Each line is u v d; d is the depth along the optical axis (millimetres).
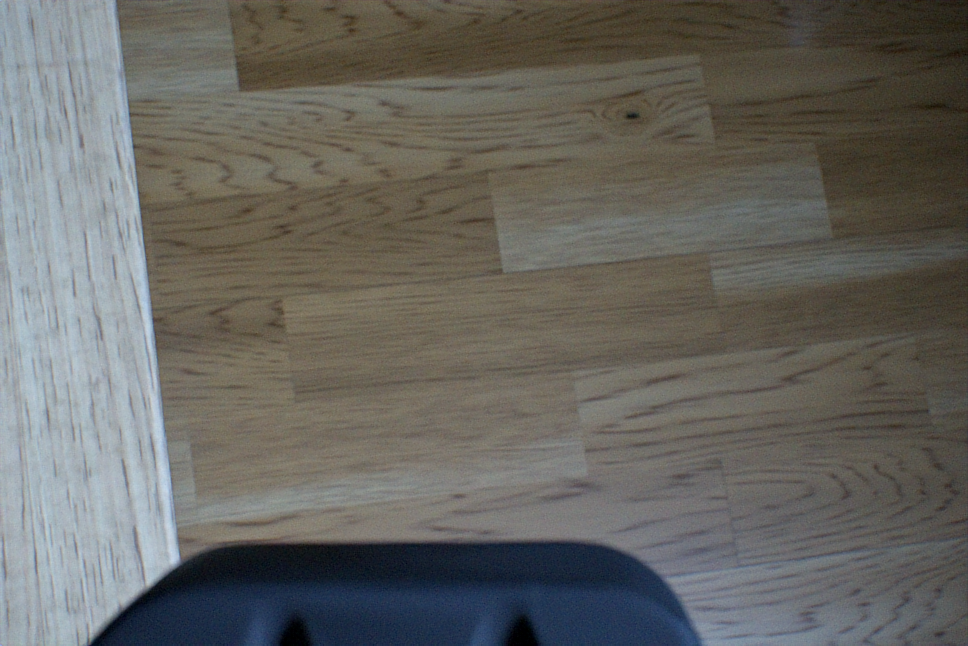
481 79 1418
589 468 1363
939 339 1426
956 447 1408
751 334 1404
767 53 1458
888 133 1458
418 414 1353
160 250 1352
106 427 657
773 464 1384
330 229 1374
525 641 149
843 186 1442
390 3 1421
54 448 653
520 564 159
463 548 169
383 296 1369
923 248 1440
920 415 1410
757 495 1377
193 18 1395
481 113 1412
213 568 157
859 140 1453
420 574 153
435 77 1413
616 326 1390
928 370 1419
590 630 148
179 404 1329
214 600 148
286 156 1382
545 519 1350
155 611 148
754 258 1418
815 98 1455
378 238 1378
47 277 666
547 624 148
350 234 1376
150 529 652
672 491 1368
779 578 1365
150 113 1374
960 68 1480
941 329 1428
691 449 1377
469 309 1376
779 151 1441
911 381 1415
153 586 155
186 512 1313
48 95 681
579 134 1420
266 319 1352
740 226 1422
